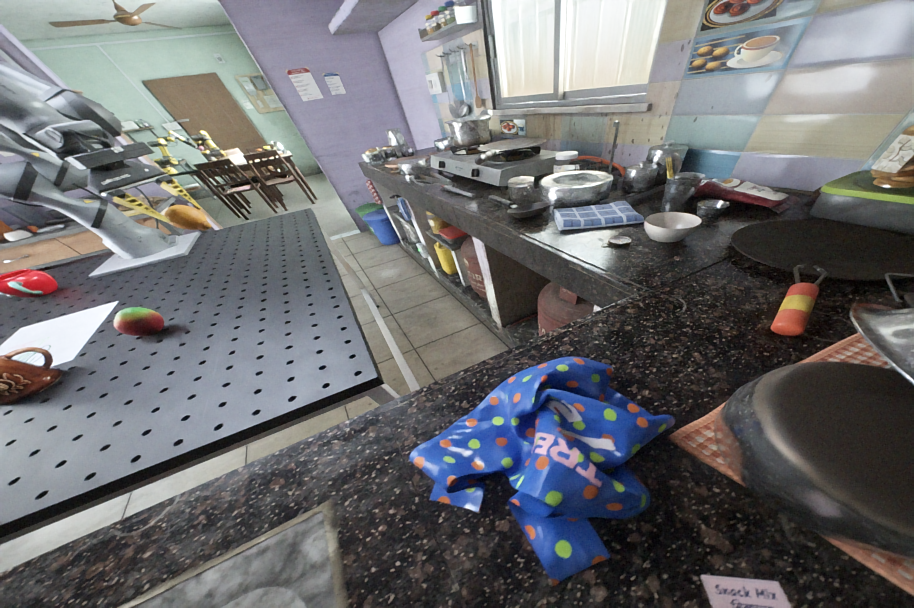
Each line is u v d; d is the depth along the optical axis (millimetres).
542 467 224
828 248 528
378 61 2211
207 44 4457
